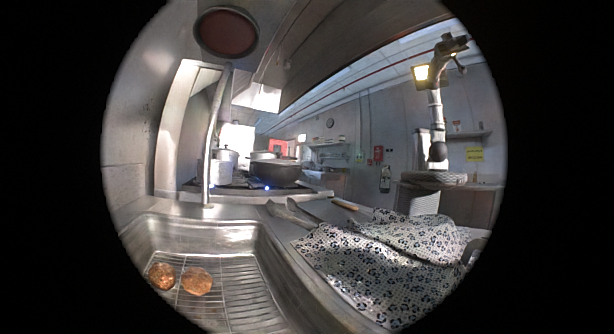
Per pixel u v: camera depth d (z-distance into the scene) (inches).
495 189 15.27
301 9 34.68
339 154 124.78
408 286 3.24
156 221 6.34
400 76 79.01
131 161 6.96
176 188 13.27
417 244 5.71
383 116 94.24
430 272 3.48
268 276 7.77
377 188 92.95
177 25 7.64
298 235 9.85
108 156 3.41
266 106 98.78
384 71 79.59
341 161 130.39
